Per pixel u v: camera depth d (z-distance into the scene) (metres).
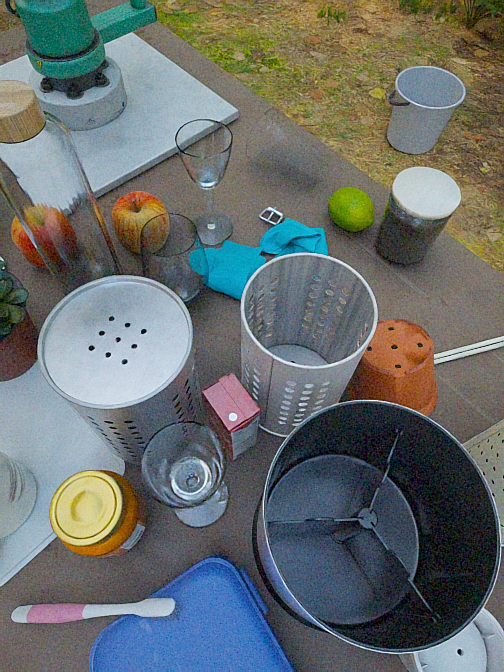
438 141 2.045
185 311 0.382
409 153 2.001
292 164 0.727
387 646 0.282
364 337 0.420
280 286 0.451
